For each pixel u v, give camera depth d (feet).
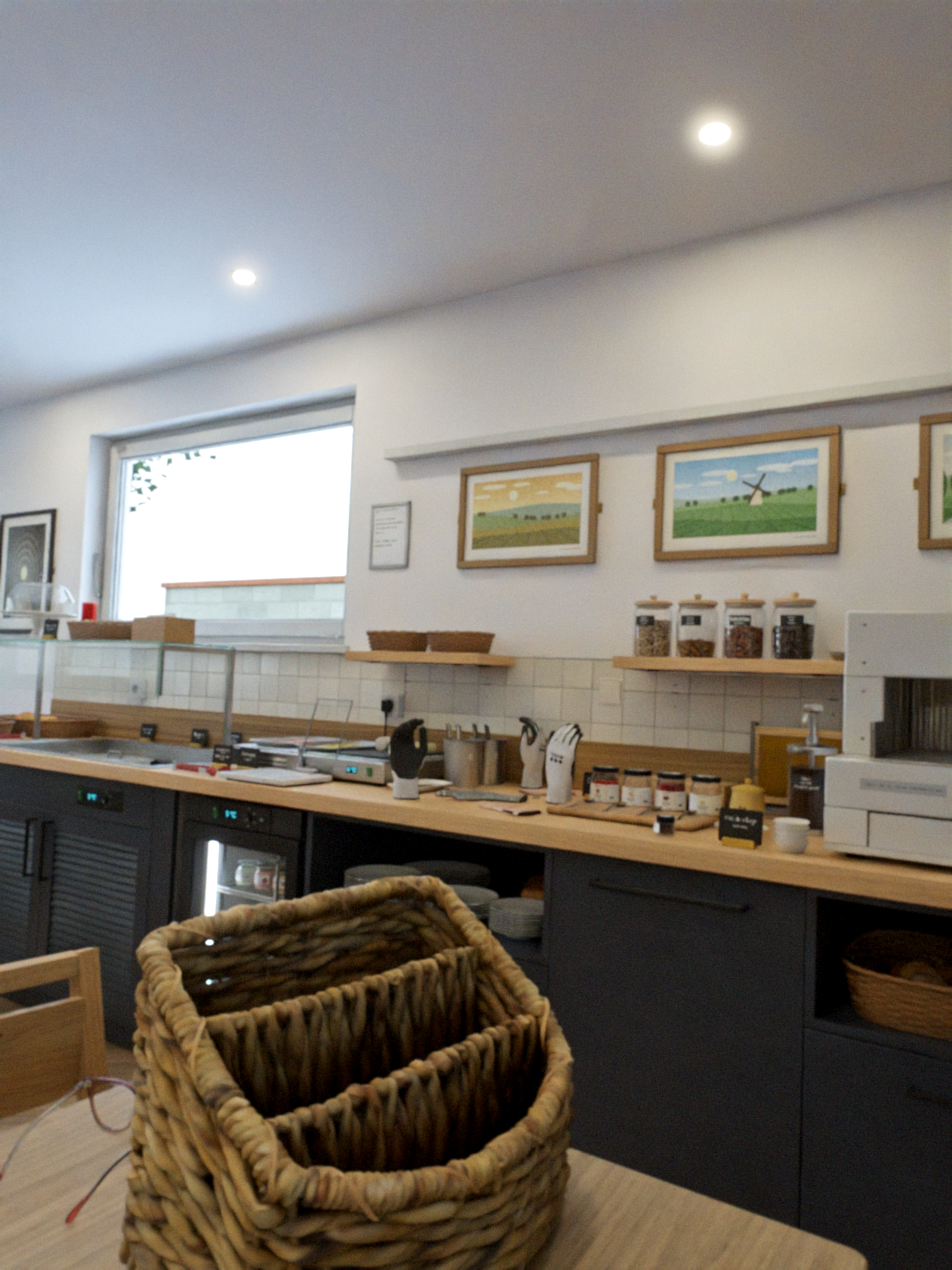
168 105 6.963
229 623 12.476
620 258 9.152
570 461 9.275
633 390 9.012
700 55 6.175
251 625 12.234
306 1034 2.442
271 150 7.508
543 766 9.224
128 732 12.954
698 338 8.672
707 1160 5.923
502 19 5.915
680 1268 2.414
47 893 10.127
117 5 5.931
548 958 6.654
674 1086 6.076
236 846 8.578
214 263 9.640
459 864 9.090
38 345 12.354
